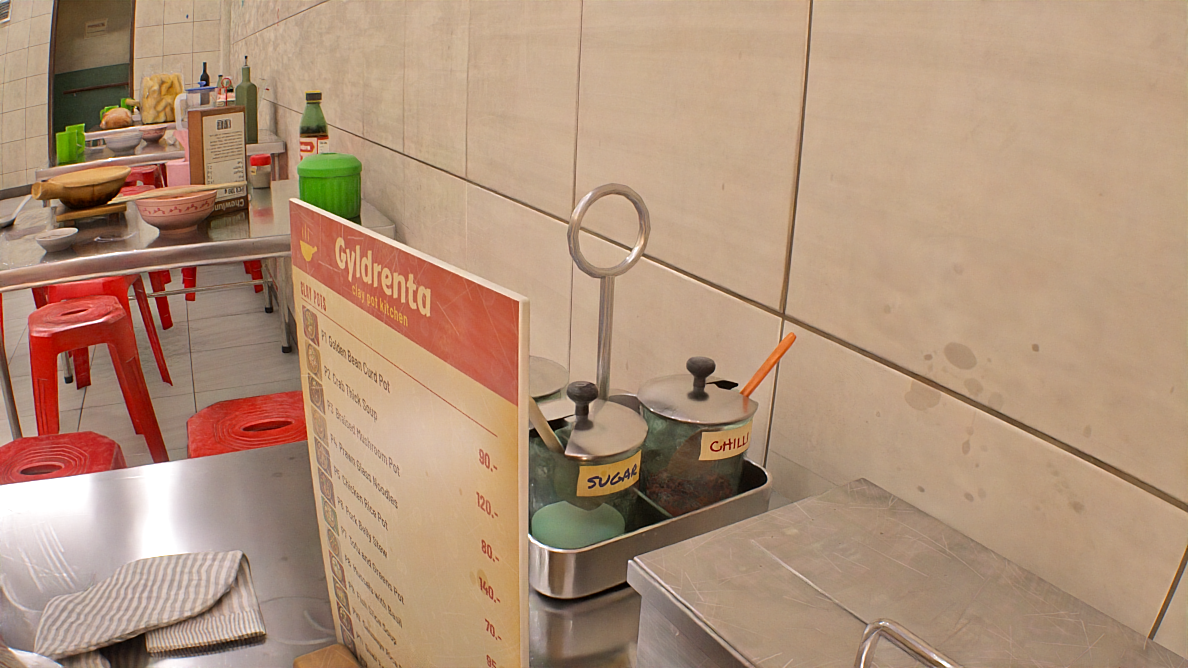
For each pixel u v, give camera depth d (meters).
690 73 0.585
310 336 0.281
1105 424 0.332
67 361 2.379
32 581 0.364
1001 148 0.366
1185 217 0.282
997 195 0.373
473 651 0.223
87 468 1.056
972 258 0.393
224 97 3.934
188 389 2.439
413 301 0.208
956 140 0.390
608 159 0.708
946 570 0.330
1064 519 0.355
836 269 0.483
